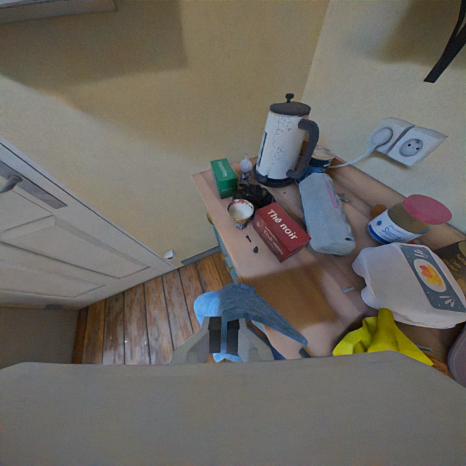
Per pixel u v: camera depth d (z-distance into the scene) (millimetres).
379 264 250
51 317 839
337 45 359
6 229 419
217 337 87
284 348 238
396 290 218
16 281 587
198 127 447
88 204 480
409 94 284
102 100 312
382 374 50
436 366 190
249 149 594
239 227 387
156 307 1027
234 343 88
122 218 586
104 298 1068
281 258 315
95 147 372
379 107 336
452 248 254
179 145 464
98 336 924
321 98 452
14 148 302
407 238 299
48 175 370
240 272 320
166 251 929
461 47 206
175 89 353
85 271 736
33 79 246
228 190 443
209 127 461
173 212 687
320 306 274
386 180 381
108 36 250
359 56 330
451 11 200
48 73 250
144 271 1008
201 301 216
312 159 406
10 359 606
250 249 353
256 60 374
